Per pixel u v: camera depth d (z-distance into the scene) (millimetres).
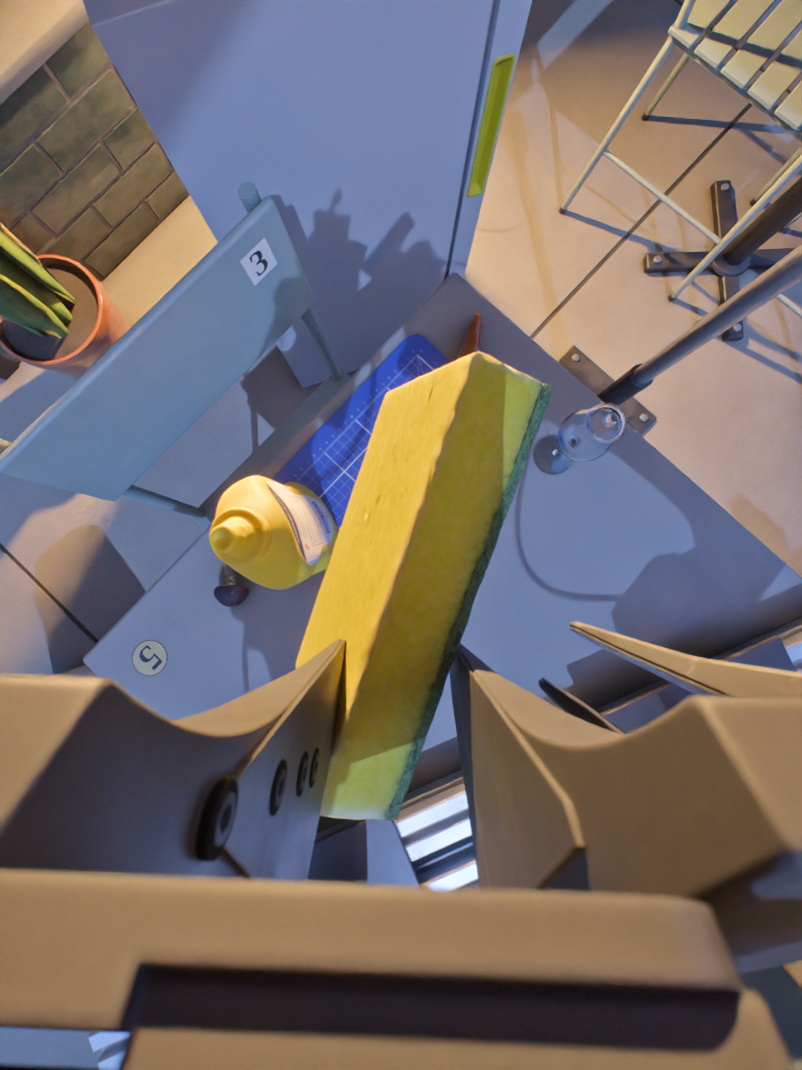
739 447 1207
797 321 1228
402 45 469
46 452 413
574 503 458
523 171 1262
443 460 115
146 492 593
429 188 674
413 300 968
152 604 455
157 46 400
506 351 469
